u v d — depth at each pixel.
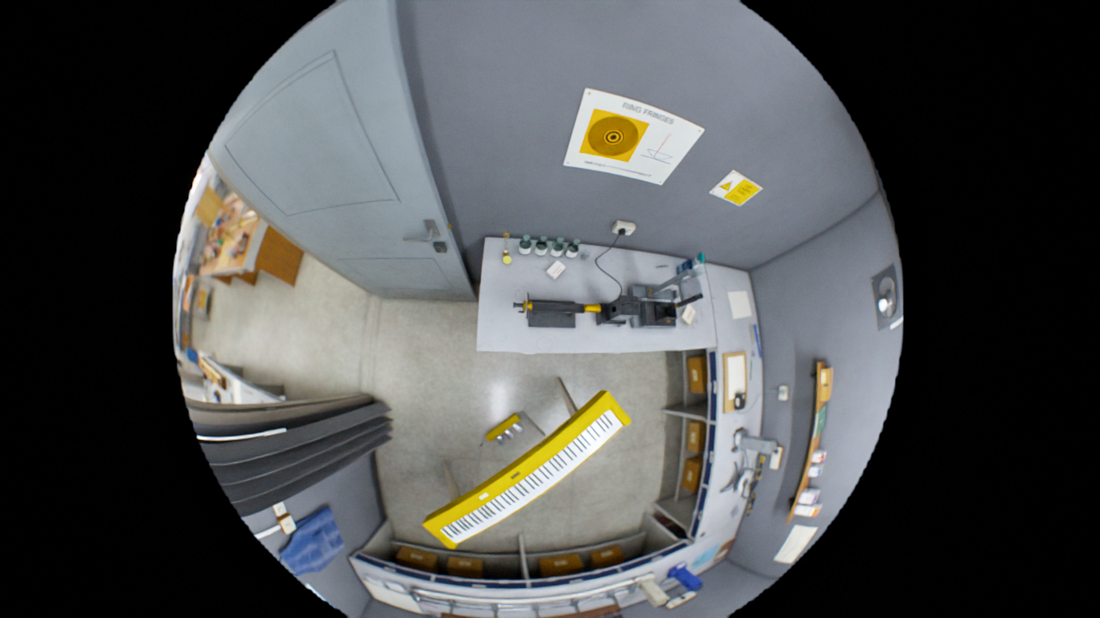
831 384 0.609
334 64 0.164
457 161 0.734
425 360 1.784
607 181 0.840
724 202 0.835
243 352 1.338
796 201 0.640
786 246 1.051
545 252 1.249
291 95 0.164
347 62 0.179
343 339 1.699
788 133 0.346
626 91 0.450
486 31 0.286
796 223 0.793
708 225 1.038
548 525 1.527
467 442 1.662
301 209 0.580
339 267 1.152
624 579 0.786
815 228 0.752
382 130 0.393
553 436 1.121
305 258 1.801
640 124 0.554
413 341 1.807
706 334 1.305
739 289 1.460
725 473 1.070
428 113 0.514
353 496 1.001
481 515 0.928
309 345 1.610
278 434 0.478
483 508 0.940
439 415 1.687
